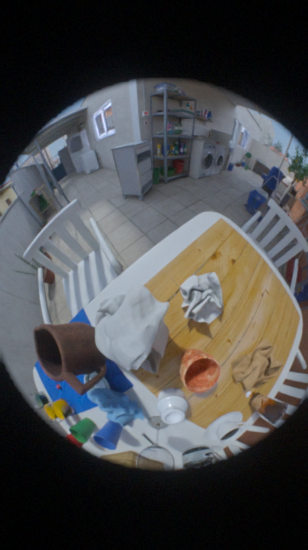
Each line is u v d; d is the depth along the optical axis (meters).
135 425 0.147
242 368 0.211
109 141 1.429
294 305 0.275
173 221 1.392
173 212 1.465
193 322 0.284
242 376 0.181
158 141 1.239
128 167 1.094
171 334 0.273
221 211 1.522
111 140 1.371
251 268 0.345
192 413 0.172
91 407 0.157
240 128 1.354
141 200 1.596
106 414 0.155
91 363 0.158
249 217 1.532
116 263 0.448
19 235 0.634
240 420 0.114
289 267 1.037
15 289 0.432
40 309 0.760
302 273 0.850
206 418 0.156
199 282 0.324
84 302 0.580
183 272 0.338
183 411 0.146
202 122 1.079
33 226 1.094
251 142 2.228
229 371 0.222
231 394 0.186
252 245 0.387
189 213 1.463
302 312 0.582
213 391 0.200
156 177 1.673
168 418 0.128
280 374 0.170
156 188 1.750
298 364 0.272
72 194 2.047
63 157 2.411
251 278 0.330
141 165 1.119
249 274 0.335
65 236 0.464
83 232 0.548
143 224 1.374
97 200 1.701
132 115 0.643
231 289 0.317
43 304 0.351
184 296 0.296
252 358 0.207
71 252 1.243
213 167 1.947
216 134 1.358
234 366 0.224
